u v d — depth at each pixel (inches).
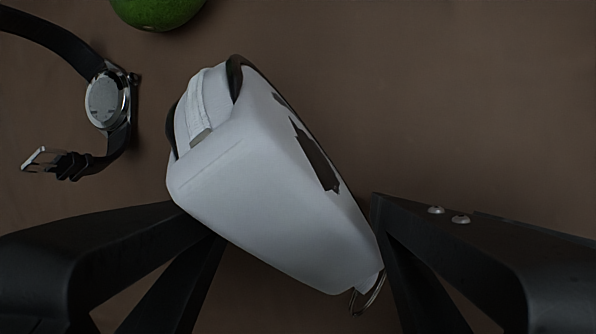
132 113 5.77
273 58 5.52
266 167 2.39
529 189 5.15
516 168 5.14
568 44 4.62
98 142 6.30
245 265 6.19
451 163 5.34
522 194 5.19
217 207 2.51
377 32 5.19
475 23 4.87
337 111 5.51
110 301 7.00
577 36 4.57
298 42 5.42
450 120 5.24
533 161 5.06
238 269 6.23
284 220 2.77
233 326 6.48
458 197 5.41
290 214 2.74
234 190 2.45
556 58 4.69
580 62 4.63
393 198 3.61
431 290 2.83
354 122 5.49
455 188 5.40
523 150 5.07
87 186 6.53
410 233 2.81
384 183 5.57
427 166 5.42
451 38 5.00
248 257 6.15
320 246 3.18
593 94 4.68
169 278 3.02
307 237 3.02
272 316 6.30
